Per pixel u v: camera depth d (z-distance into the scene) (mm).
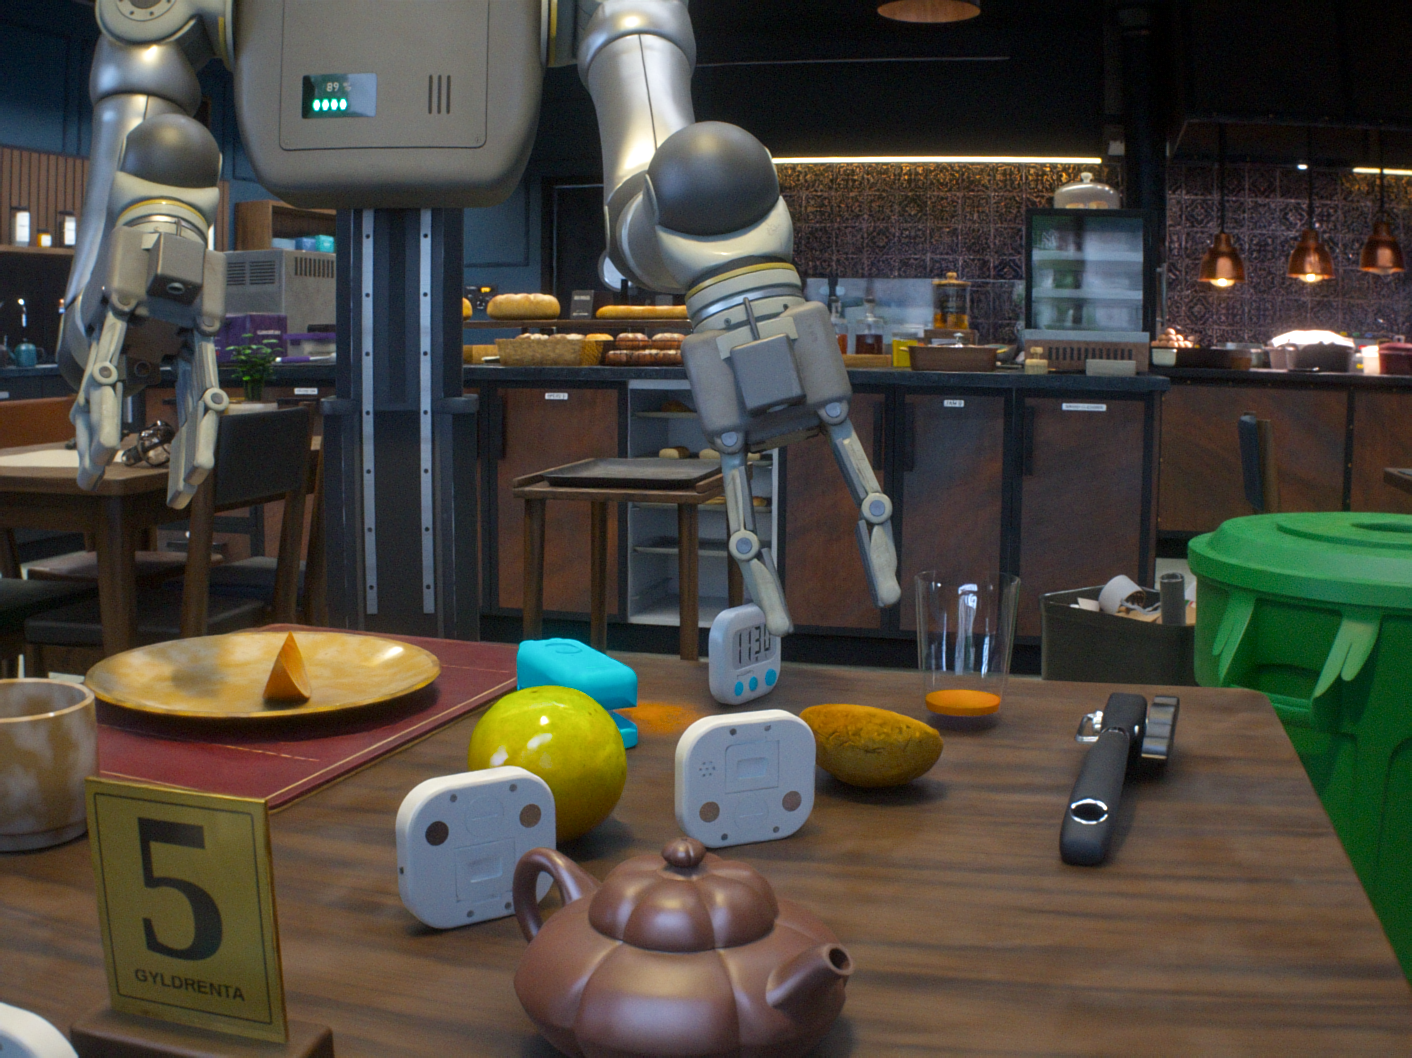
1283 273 8654
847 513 4234
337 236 1432
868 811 687
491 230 9995
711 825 631
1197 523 6438
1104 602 2680
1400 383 6091
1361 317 8549
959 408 4115
